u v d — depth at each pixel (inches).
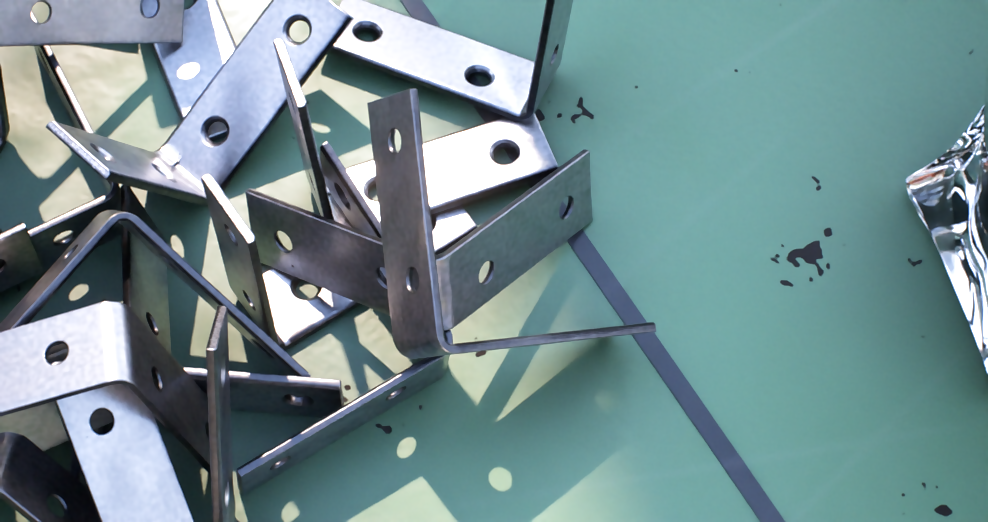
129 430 15.88
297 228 17.26
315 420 17.28
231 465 16.53
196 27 18.68
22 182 18.14
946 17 18.87
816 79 18.60
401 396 17.18
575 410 17.33
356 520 16.94
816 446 17.22
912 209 18.09
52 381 15.42
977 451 17.20
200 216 18.02
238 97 18.03
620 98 18.50
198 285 16.54
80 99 18.47
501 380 17.44
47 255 17.60
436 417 17.30
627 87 18.55
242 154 17.98
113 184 17.39
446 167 18.03
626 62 18.65
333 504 17.00
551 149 18.30
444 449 17.19
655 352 17.53
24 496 15.61
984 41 18.77
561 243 17.72
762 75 18.61
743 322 17.66
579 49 18.70
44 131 18.34
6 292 17.72
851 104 18.50
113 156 16.78
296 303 17.60
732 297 17.75
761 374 17.47
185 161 18.12
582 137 18.35
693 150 18.30
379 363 17.49
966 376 17.47
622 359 17.52
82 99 18.47
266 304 16.65
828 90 18.55
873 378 17.46
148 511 15.93
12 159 18.23
